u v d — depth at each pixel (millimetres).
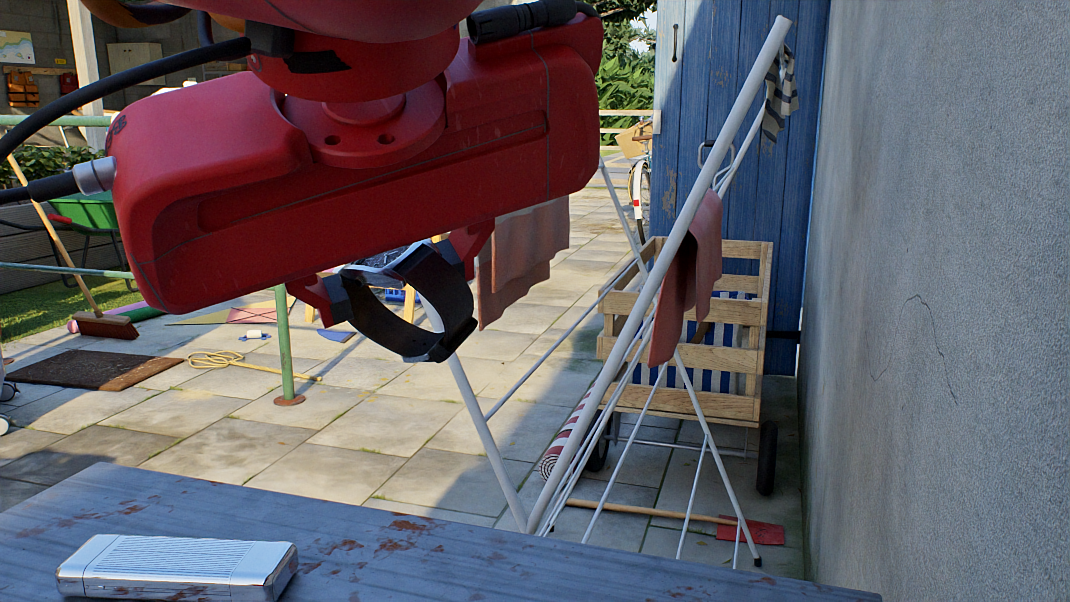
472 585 556
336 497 2264
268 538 616
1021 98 452
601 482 2356
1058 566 344
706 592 548
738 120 719
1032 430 391
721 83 2997
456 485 2336
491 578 564
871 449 940
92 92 219
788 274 3146
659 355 898
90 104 6953
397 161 285
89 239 4896
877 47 1214
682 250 990
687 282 1098
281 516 649
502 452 2558
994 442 452
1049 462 365
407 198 318
